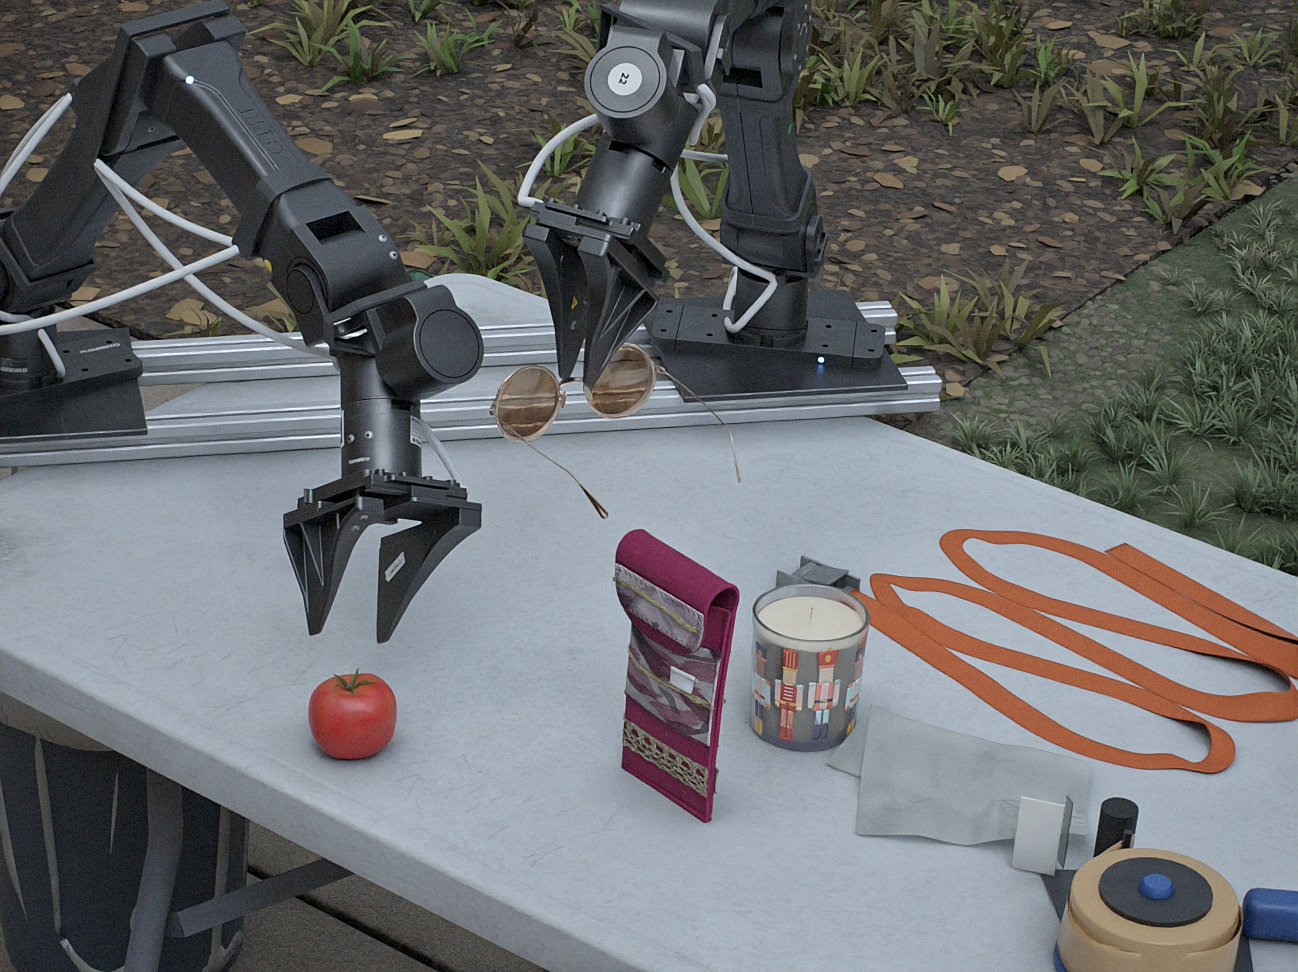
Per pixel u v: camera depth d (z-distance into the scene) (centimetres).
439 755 234.2
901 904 220.4
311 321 232.8
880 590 258.0
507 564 259.1
